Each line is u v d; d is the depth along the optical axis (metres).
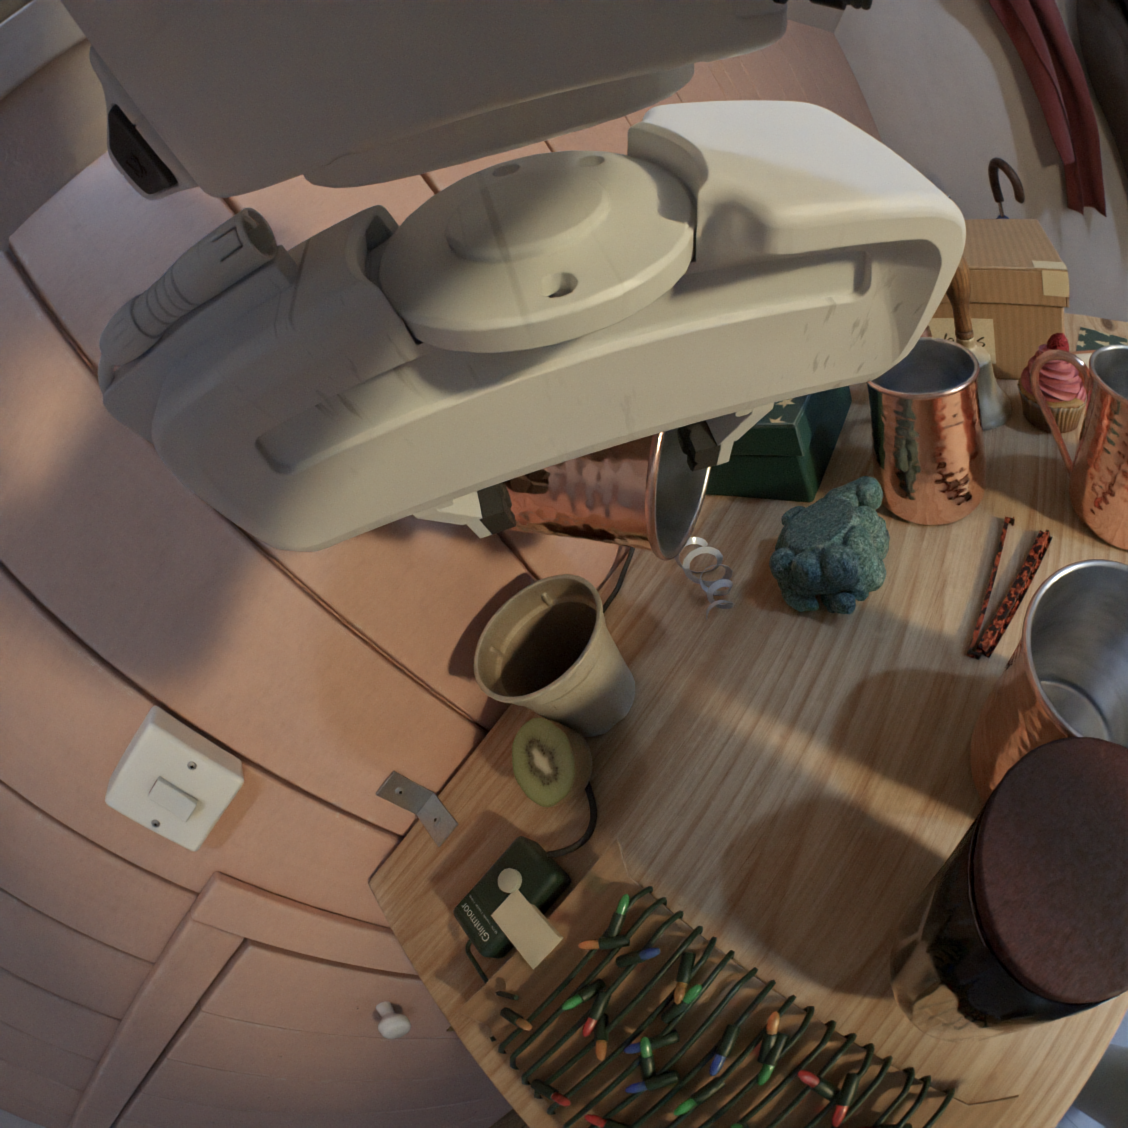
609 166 0.075
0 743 0.138
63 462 0.156
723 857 0.224
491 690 0.281
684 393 0.110
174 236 0.161
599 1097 0.138
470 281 0.069
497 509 0.163
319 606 0.281
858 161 0.056
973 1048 0.088
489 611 0.362
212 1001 0.231
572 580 0.308
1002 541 0.232
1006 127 0.486
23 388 0.127
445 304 0.068
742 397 0.116
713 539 0.387
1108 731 0.132
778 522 0.360
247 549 0.242
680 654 0.331
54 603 0.165
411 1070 0.400
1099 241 0.507
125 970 0.188
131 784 0.186
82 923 0.168
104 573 0.185
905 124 0.692
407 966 0.363
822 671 0.264
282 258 0.065
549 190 0.071
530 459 0.121
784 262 0.078
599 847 0.265
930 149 0.705
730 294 0.085
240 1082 0.241
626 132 0.327
